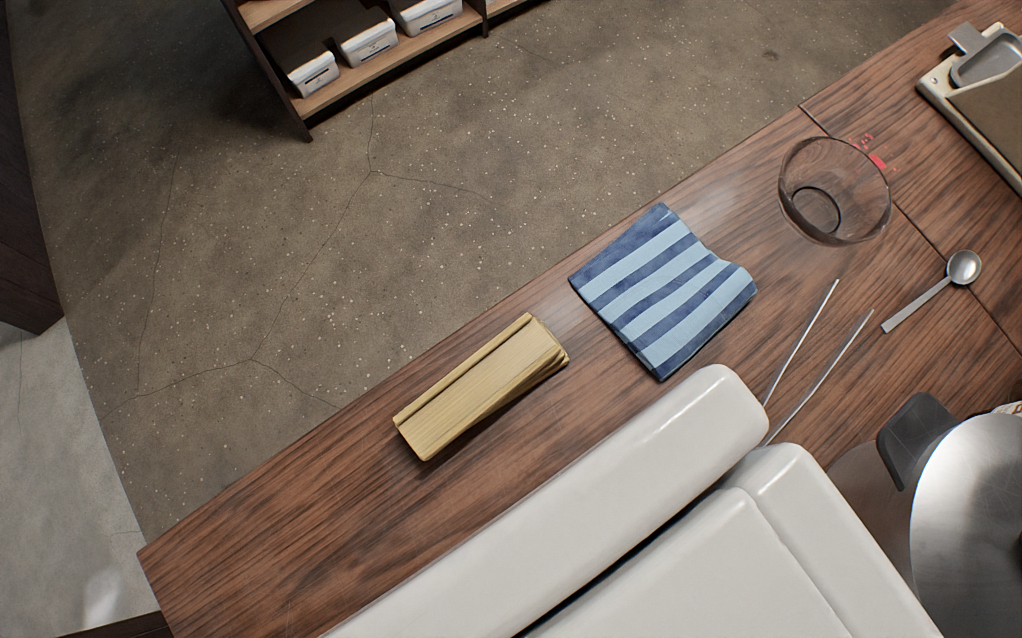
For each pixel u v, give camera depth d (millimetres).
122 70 1785
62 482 1293
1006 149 524
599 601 129
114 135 1677
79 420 1350
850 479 400
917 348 487
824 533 129
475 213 1508
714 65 1668
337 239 1498
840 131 571
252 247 1501
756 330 498
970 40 579
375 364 1379
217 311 1441
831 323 498
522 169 1550
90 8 1944
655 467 138
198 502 1275
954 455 306
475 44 1719
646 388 485
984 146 547
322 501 461
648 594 127
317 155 1595
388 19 1521
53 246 1541
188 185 1584
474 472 466
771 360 489
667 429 141
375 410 486
